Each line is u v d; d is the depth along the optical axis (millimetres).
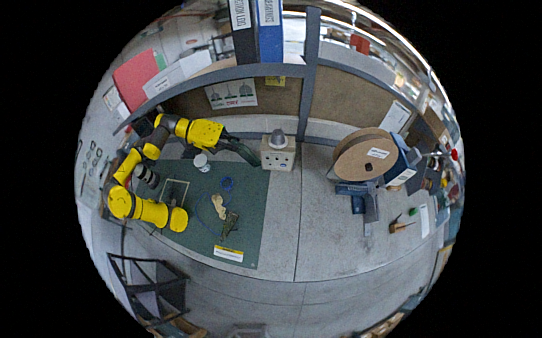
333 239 431
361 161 264
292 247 433
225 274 1048
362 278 868
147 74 205
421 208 390
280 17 80
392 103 337
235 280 1017
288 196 533
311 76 380
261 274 385
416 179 388
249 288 971
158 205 274
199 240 447
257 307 839
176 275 823
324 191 533
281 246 437
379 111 425
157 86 217
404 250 310
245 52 167
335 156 322
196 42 1862
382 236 394
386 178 313
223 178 569
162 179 606
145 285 302
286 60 215
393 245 352
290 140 483
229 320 699
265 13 70
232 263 404
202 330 462
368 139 216
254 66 192
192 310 695
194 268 1052
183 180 593
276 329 635
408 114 319
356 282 861
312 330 562
